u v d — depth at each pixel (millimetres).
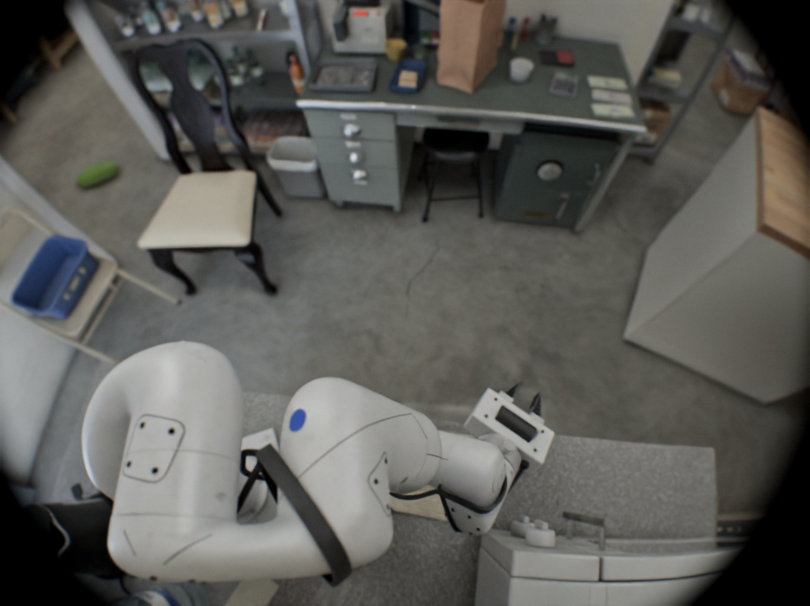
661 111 2021
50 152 2673
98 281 1511
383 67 1598
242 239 1574
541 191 1847
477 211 2149
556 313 1833
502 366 1723
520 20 1661
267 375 1755
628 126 1371
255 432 771
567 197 1842
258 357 1799
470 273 1961
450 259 2007
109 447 280
